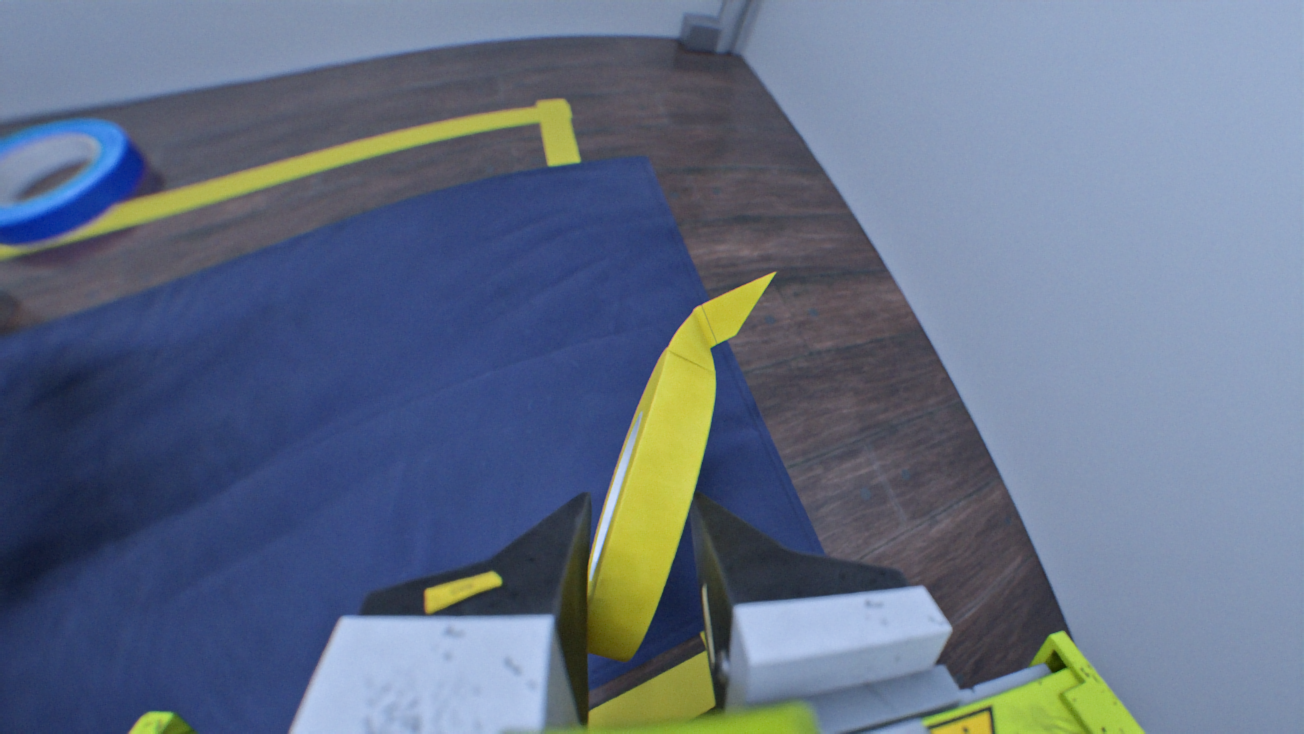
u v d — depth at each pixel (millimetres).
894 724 73
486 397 202
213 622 93
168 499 87
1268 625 215
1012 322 313
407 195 197
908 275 375
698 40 376
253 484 118
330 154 165
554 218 250
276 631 113
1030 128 238
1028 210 267
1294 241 144
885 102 314
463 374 198
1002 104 244
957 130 279
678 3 340
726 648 78
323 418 148
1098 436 289
